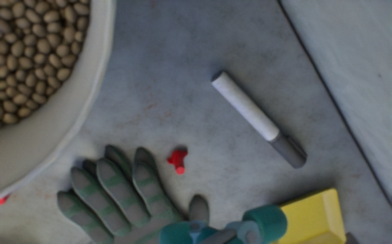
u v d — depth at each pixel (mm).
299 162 350
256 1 297
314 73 333
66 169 333
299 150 349
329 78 320
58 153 155
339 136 366
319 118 354
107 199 332
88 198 326
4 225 347
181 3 288
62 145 153
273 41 314
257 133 349
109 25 136
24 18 184
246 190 376
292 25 317
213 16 297
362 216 418
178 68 310
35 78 196
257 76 325
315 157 372
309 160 373
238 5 296
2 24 179
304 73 331
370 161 382
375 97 249
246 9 298
